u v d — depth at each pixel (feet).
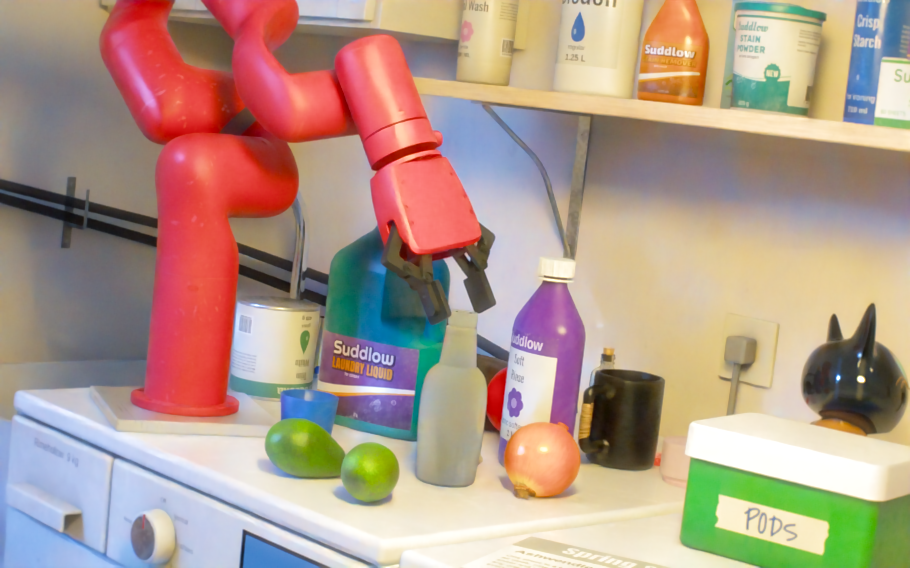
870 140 5.690
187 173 6.138
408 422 6.438
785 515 5.063
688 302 7.390
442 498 5.593
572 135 7.890
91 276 9.372
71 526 6.223
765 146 7.093
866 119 6.233
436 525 5.227
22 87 8.891
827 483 4.959
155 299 6.294
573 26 7.105
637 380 6.324
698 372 7.348
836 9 6.831
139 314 9.631
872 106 6.222
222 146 6.224
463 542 5.070
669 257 7.469
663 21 6.710
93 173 9.277
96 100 9.215
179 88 6.351
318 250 9.240
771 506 5.093
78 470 6.184
